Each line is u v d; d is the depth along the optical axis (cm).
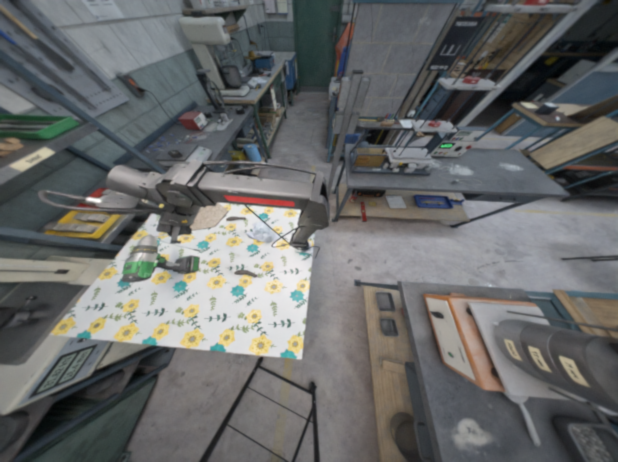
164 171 91.4
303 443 87.7
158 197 21.7
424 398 47.7
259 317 50.6
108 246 69.5
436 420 44.1
